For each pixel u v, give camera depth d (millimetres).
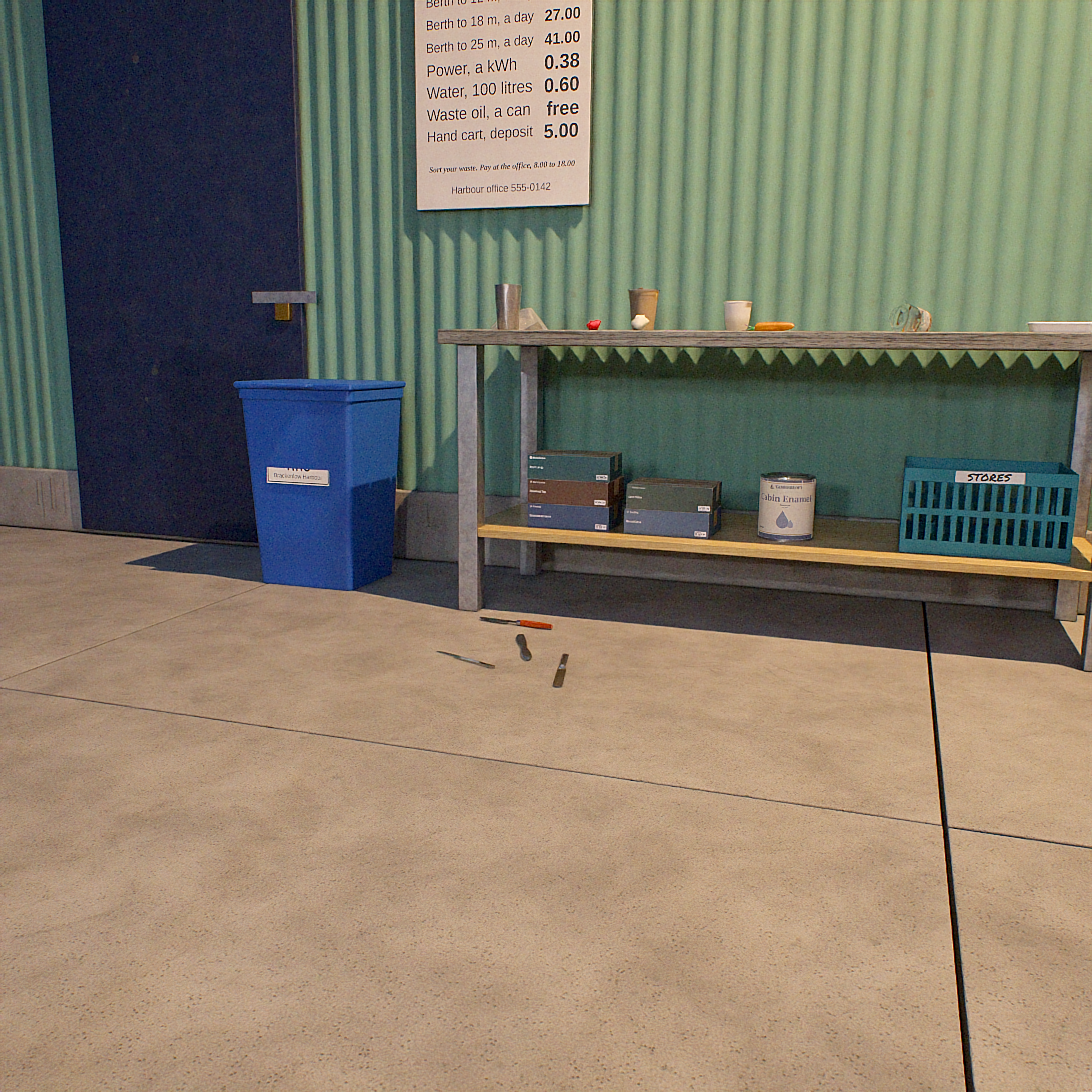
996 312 2942
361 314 3585
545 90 3214
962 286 2968
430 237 3463
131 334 3866
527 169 3277
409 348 3555
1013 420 2980
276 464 3176
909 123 2936
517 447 3499
